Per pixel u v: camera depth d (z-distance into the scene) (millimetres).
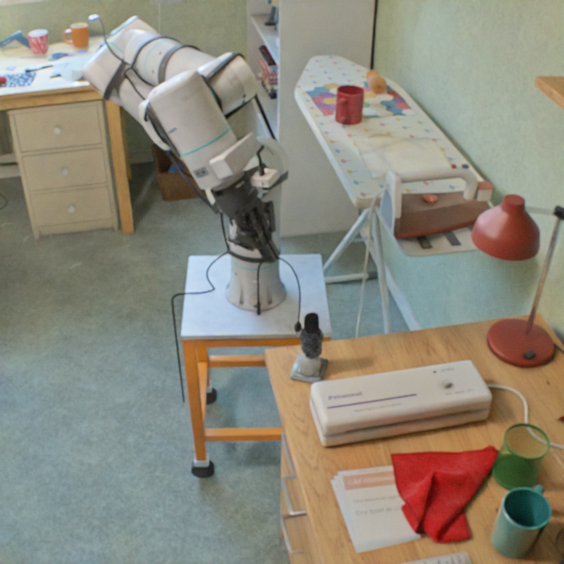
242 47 3425
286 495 1484
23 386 2385
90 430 2238
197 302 1837
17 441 2188
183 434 2237
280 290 1840
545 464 1250
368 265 2978
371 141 1951
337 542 1126
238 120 3667
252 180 1192
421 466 1249
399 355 1485
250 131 3448
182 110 1141
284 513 1805
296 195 3018
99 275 2901
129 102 1547
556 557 1092
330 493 1205
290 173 2946
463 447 1286
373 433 1287
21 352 2522
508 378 1431
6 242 3090
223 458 2163
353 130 2009
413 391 1309
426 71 2223
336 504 1186
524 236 1153
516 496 1106
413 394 1302
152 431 2244
